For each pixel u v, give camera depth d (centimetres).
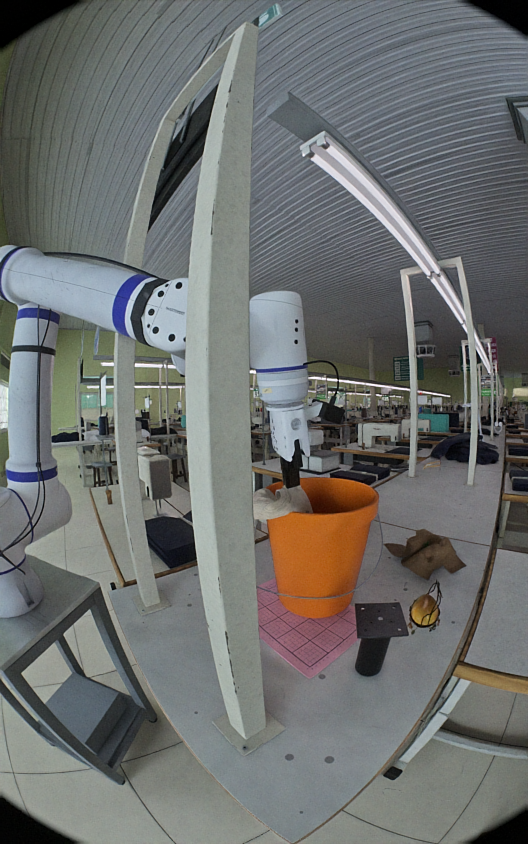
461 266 124.0
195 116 66.4
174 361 46.9
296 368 46.6
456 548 71.3
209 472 19.1
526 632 29.0
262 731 23.1
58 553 175.5
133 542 50.5
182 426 653.2
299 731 23.2
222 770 15.7
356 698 28.5
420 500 119.7
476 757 24.7
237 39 15.7
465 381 317.6
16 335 46.6
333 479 68.7
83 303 32.6
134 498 51.1
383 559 73.1
